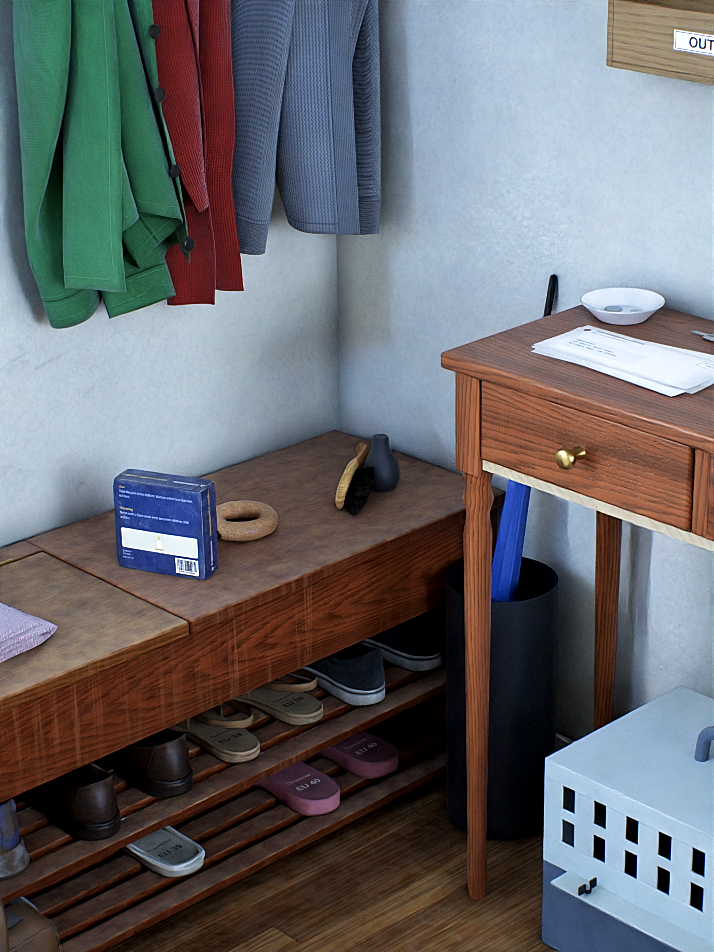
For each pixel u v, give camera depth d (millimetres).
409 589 3098
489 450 2720
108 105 2738
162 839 3073
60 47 2701
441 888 3036
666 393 2556
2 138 2852
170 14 2874
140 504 2898
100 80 2729
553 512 3148
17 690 2625
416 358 3271
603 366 2645
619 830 2739
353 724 3117
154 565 2925
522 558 3140
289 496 3169
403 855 3118
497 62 2984
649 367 2625
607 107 2863
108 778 2824
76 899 2975
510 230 3054
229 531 3007
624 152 2863
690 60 2649
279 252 3253
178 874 3004
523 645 3031
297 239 3272
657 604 3048
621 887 2766
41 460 3041
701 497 2493
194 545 2888
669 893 2705
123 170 2776
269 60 2985
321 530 3052
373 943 2917
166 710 2822
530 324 2810
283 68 2987
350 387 3402
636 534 3040
